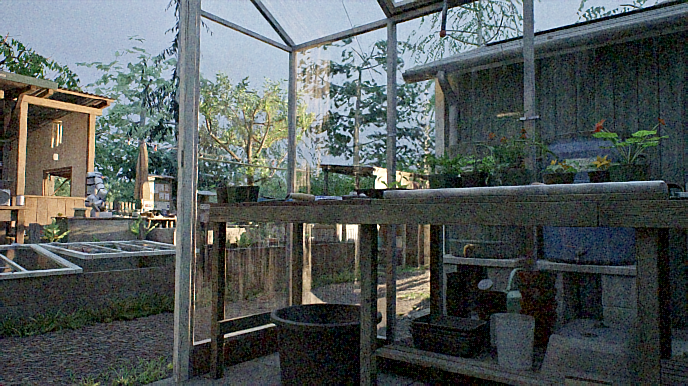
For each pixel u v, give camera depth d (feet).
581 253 9.822
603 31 10.698
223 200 7.008
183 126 6.994
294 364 6.349
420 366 7.071
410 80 14.122
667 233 5.116
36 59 35.968
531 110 6.235
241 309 12.356
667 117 10.852
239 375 7.145
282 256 15.798
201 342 7.244
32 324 9.616
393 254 7.492
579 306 11.823
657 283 3.706
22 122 22.118
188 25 7.089
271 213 6.266
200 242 13.780
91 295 10.892
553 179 5.363
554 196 4.125
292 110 8.950
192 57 7.129
